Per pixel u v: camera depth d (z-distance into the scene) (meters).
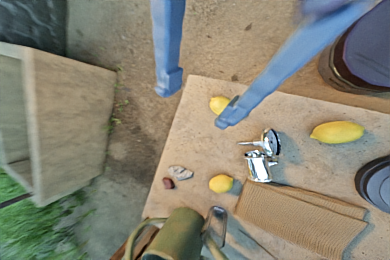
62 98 1.130
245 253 0.417
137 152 1.628
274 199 0.326
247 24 0.930
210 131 0.376
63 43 1.652
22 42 1.381
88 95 1.304
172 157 0.447
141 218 1.878
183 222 0.404
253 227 0.388
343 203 0.282
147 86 1.368
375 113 0.245
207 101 0.360
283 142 0.312
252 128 0.331
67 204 2.739
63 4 1.501
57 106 1.125
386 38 0.549
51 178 1.355
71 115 1.252
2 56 1.244
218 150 0.379
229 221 0.415
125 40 1.348
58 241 2.294
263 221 0.347
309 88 0.874
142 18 1.225
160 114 1.381
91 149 1.619
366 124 0.252
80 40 1.589
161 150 1.473
